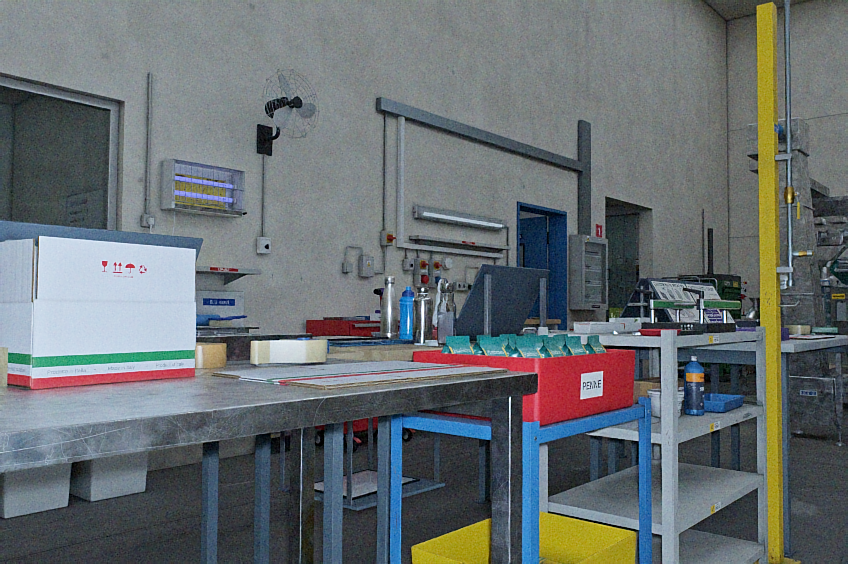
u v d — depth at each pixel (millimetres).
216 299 4709
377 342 2555
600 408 1784
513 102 7418
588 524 2005
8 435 708
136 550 2915
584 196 8392
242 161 4899
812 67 11568
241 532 3160
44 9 3947
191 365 1294
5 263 1134
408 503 3654
